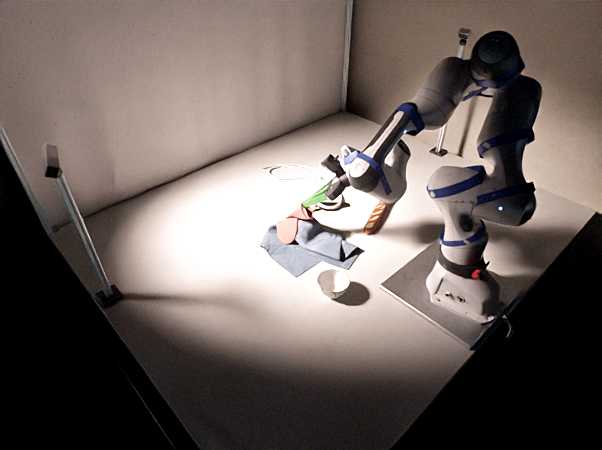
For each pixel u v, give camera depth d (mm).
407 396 1004
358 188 1083
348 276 1318
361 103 2321
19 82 1239
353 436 931
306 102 2104
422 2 1822
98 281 1308
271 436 932
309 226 1432
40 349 1895
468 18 1713
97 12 1298
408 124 1055
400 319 1185
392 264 1360
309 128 2146
